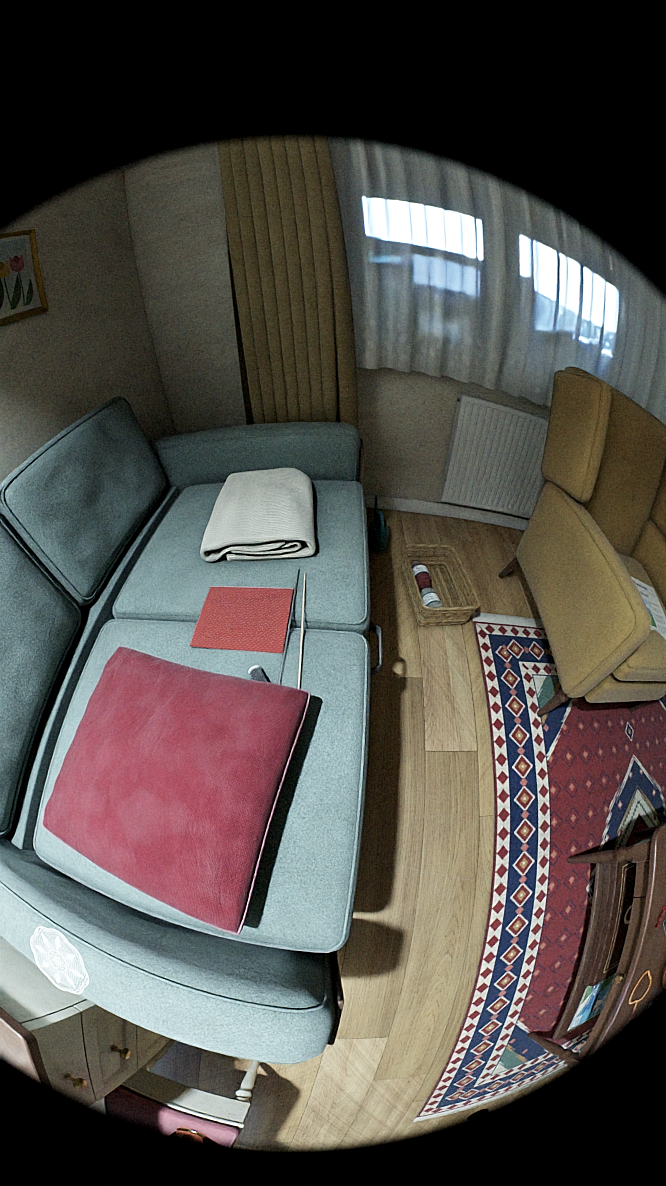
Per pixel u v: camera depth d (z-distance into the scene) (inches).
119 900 15.68
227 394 46.52
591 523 24.54
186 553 32.80
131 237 14.87
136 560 36.62
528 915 22.20
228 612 27.92
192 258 22.10
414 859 29.97
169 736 17.38
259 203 10.11
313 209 11.04
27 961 7.97
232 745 17.44
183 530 35.33
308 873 16.59
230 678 20.72
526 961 17.99
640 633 17.75
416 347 32.33
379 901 27.63
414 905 26.73
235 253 17.71
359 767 20.70
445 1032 14.12
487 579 51.92
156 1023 6.41
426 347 31.24
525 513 53.21
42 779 21.63
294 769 20.40
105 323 24.12
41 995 5.44
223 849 14.60
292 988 9.57
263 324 27.73
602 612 22.65
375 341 31.03
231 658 25.44
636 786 26.95
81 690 24.95
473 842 29.88
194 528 35.34
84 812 14.77
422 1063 10.84
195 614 29.02
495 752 35.41
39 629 22.63
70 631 27.10
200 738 17.46
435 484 57.06
